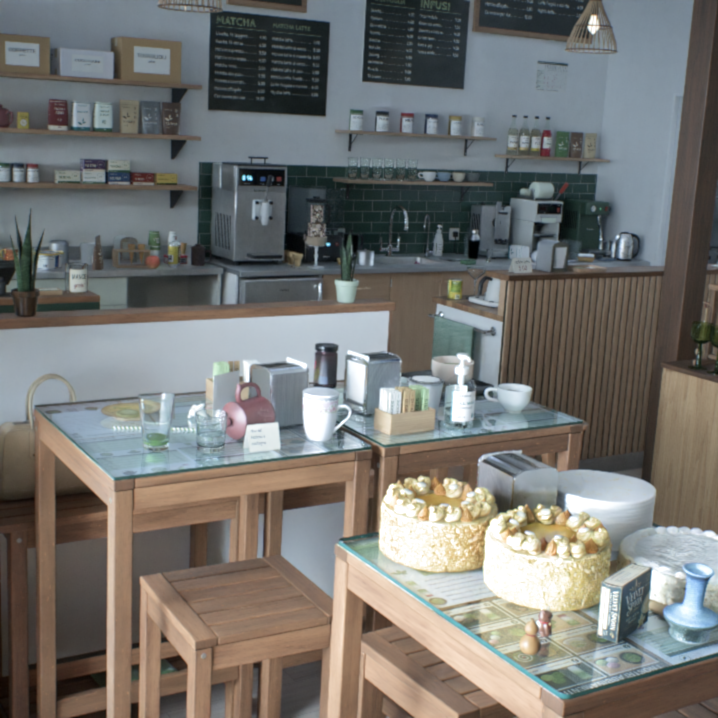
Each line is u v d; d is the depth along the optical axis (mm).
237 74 6919
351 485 2578
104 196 6659
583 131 8465
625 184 8374
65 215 6562
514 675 1559
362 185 7562
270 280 6613
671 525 4434
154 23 6600
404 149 7675
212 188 6927
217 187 6862
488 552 1799
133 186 6530
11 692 2951
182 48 6719
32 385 3007
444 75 7702
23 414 3179
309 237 6758
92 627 3428
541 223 8073
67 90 6419
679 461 4376
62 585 3348
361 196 7576
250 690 3230
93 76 6252
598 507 1987
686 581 1750
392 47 7445
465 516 1856
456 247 8075
